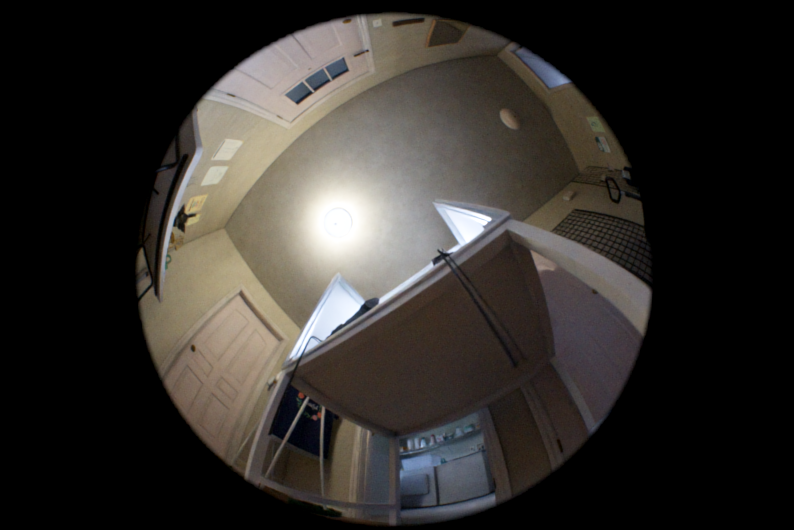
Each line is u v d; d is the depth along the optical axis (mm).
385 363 626
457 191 2020
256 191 1949
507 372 676
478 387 698
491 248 457
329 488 601
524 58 953
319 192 2008
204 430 444
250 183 1822
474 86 1493
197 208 1141
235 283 1925
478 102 1594
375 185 2001
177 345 734
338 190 2009
